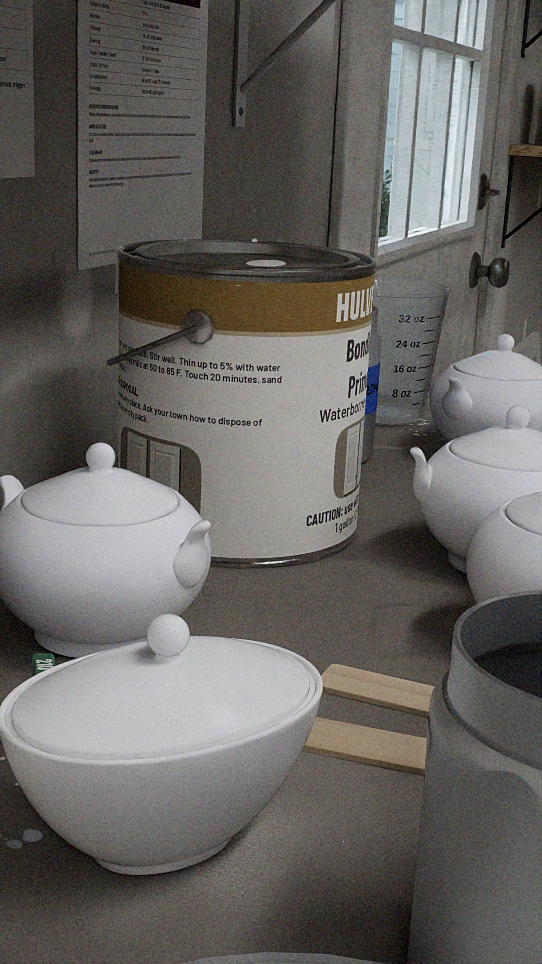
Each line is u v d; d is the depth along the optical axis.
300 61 1.237
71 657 0.631
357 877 0.462
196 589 0.628
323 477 0.769
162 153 0.983
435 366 2.028
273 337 0.723
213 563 0.764
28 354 0.844
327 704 0.595
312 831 0.490
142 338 0.749
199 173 1.053
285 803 0.508
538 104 2.533
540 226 2.795
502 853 0.345
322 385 0.747
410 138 1.706
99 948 0.416
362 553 0.802
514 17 2.106
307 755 0.547
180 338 0.730
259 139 1.169
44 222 0.837
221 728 0.428
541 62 2.488
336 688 0.604
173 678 0.439
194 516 0.638
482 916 0.355
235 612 0.698
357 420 0.788
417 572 0.774
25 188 0.809
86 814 0.418
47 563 0.590
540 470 0.736
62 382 0.893
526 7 2.252
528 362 1.010
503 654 0.415
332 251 0.826
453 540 0.753
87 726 0.418
